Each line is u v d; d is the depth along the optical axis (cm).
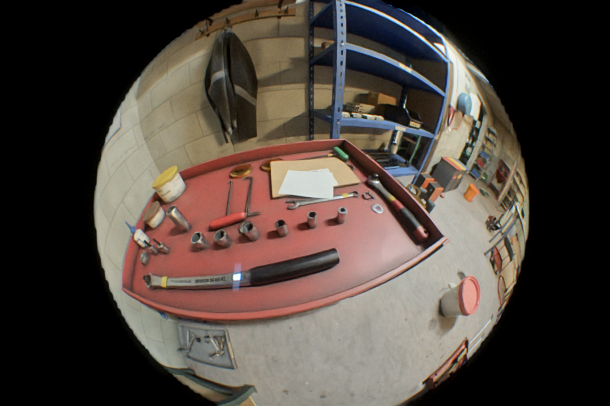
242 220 22.9
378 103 68.7
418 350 37.6
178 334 36.9
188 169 33.6
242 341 50.9
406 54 42.9
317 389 29.8
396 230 21.8
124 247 22.9
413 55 38.8
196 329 47.4
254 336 54.8
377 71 55.6
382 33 26.1
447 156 151.3
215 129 68.3
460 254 82.3
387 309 65.5
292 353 49.3
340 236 21.3
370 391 22.4
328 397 23.6
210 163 35.8
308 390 29.1
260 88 59.6
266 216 24.3
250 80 51.3
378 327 58.0
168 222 22.3
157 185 21.5
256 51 39.7
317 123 87.5
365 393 21.9
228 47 28.7
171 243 18.6
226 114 53.2
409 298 67.8
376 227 22.4
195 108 51.8
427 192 131.4
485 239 84.6
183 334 39.4
